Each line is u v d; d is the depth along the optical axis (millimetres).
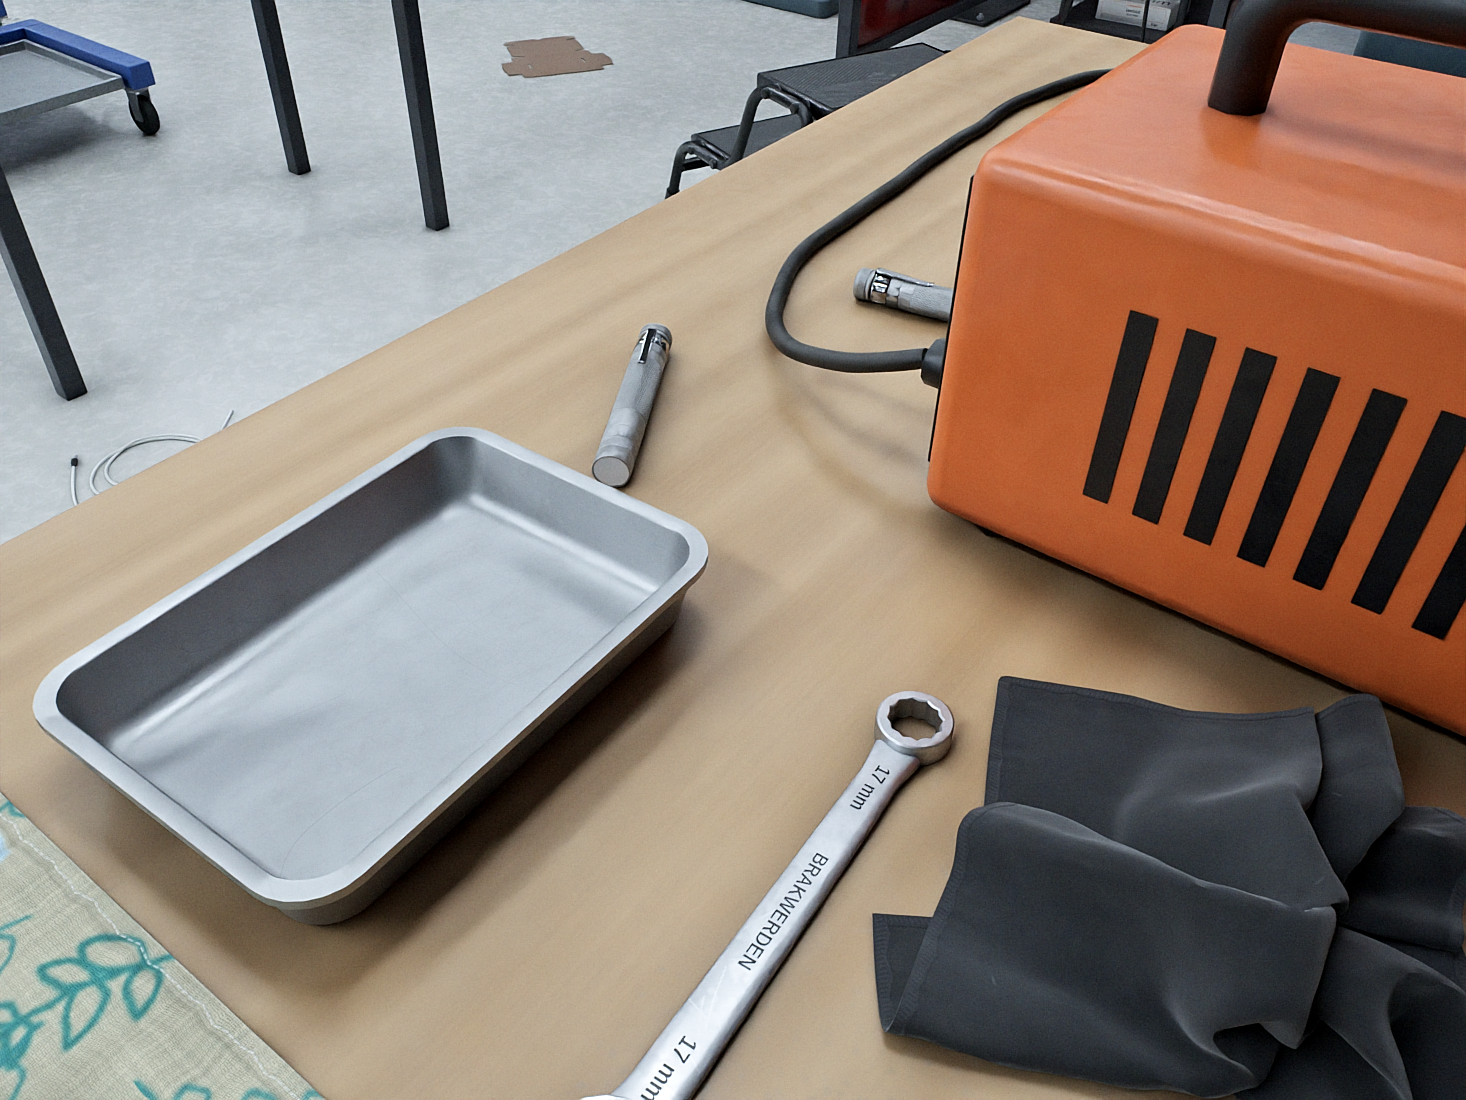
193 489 546
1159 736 435
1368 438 387
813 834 398
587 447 574
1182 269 397
